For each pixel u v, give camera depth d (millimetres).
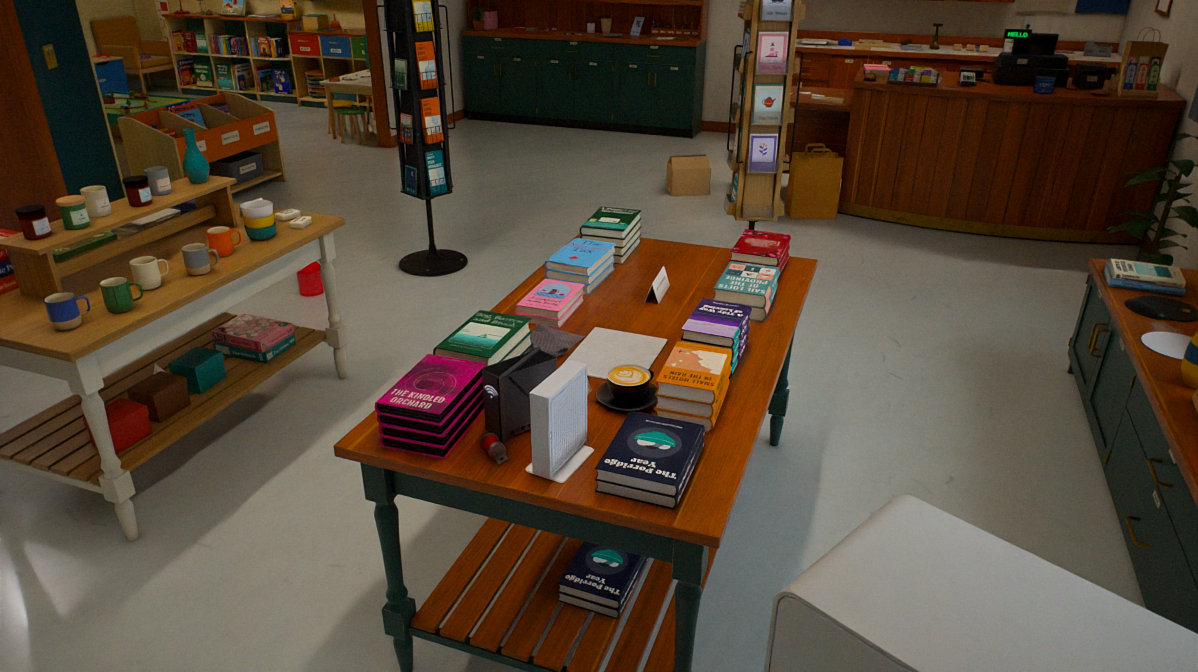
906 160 5421
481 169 6906
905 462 3148
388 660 2297
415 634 2167
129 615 2445
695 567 1717
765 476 3067
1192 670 1182
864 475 3074
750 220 4222
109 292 2547
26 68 4124
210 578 2584
